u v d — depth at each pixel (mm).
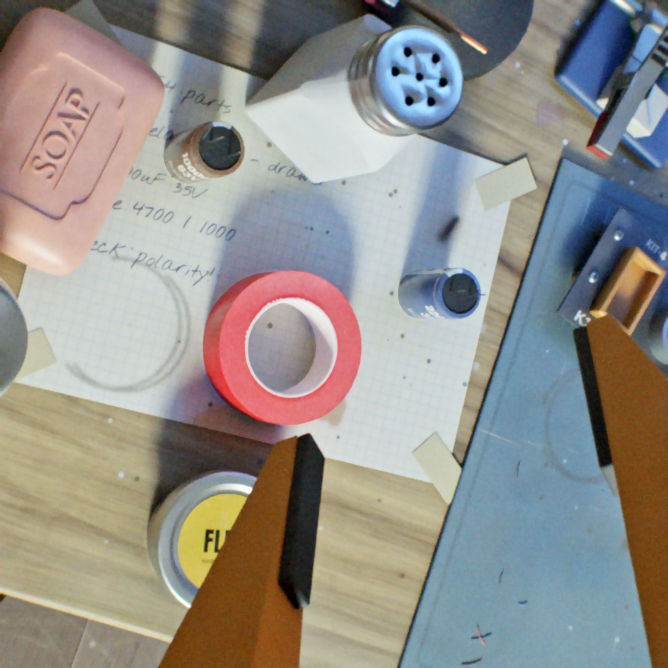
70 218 534
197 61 584
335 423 613
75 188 536
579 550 665
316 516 184
